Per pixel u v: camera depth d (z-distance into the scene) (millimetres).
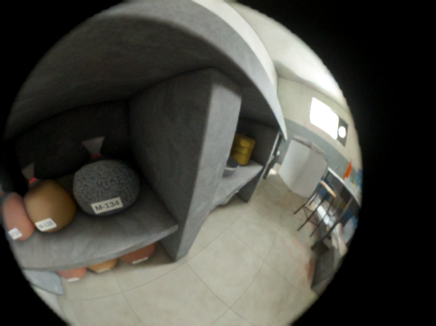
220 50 53
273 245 602
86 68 57
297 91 1136
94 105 374
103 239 227
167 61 93
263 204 1046
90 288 264
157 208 355
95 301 204
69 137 363
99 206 249
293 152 1326
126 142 605
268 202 1077
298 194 1268
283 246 565
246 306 249
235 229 782
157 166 332
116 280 382
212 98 123
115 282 368
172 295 371
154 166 354
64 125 311
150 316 235
